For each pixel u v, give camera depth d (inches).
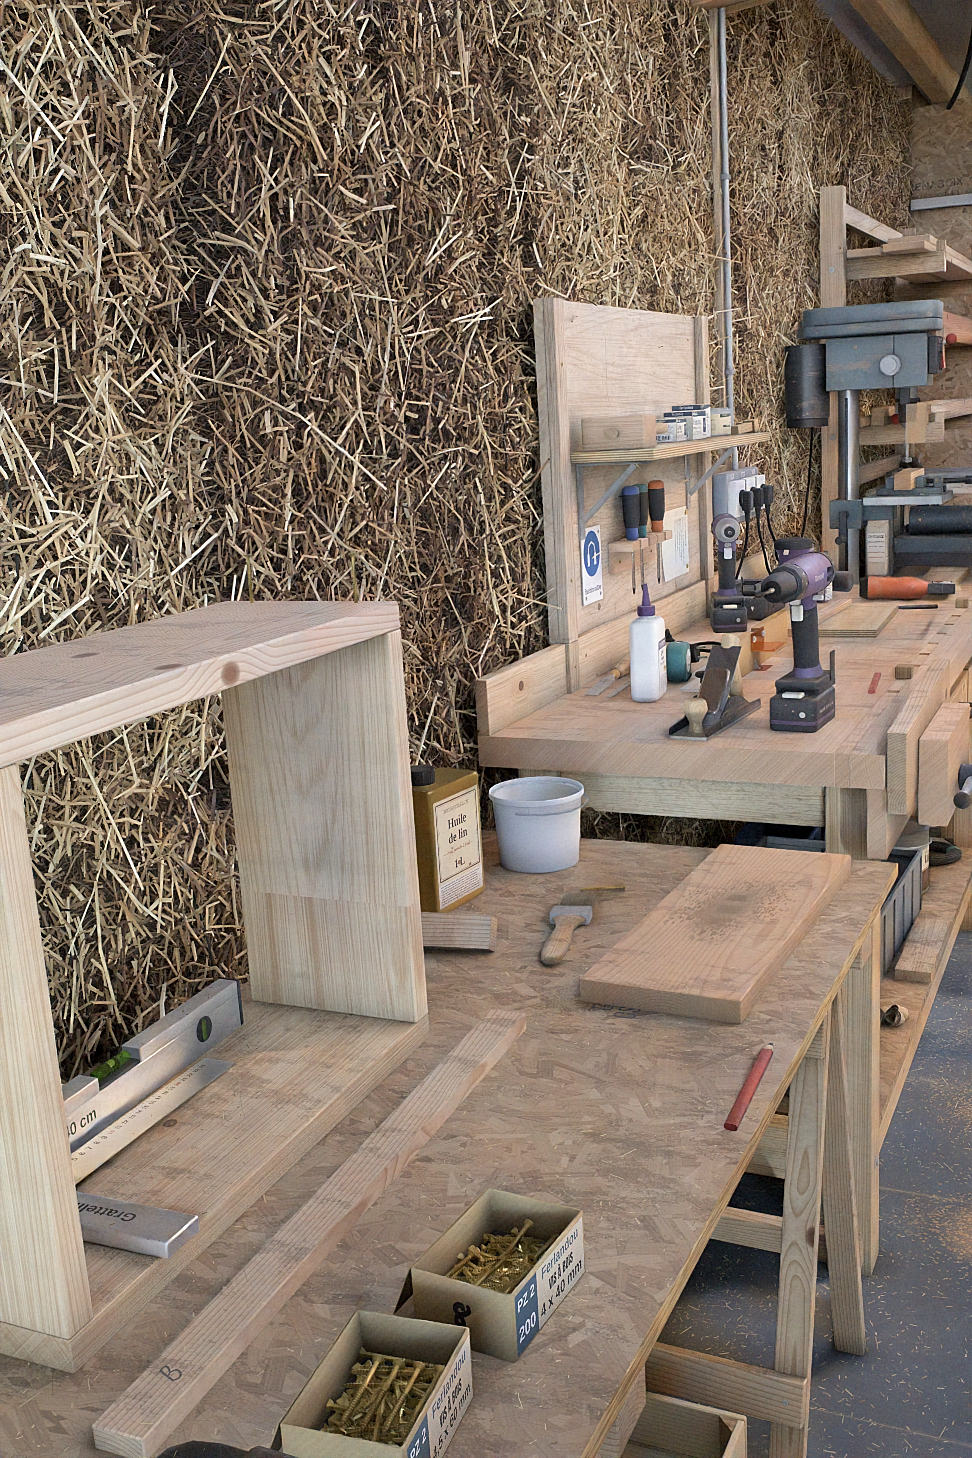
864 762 77.91
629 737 84.95
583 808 89.84
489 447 85.62
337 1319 39.90
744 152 146.53
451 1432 34.79
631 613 110.63
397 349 75.67
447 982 63.18
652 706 93.22
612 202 104.99
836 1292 79.37
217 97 63.27
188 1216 42.61
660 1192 45.38
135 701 39.52
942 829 150.61
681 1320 85.13
